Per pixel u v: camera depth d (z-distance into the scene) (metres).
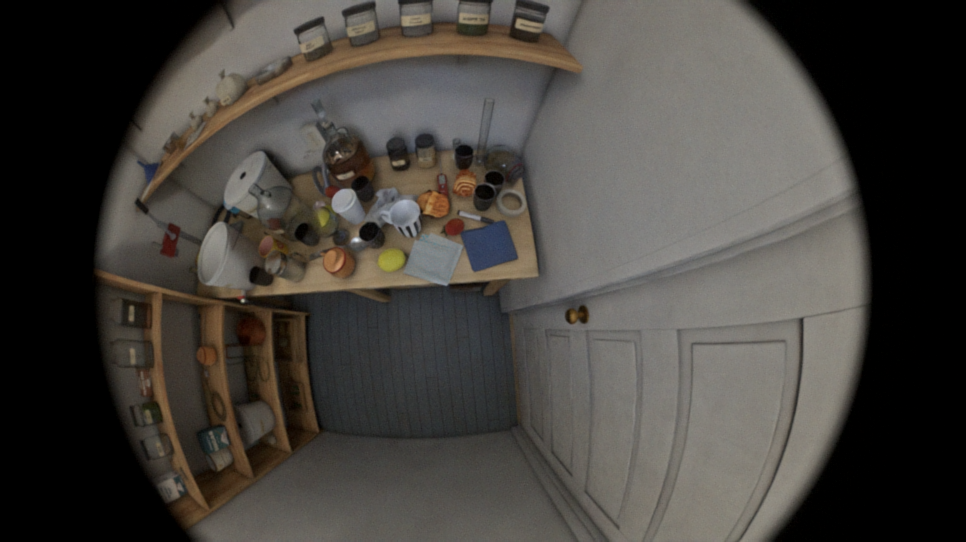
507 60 0.419
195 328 0.488
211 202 0.568
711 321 0.228
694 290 0.266
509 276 0.728
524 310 1.186
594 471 0.506
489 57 0.409
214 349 0.501
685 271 0.278
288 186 0.656
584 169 0.448
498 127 0.707
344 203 0.584
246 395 0.779
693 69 0.103
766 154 0.068
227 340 0.732
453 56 0.397
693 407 0.238
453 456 1.089
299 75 0.201
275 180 0.554
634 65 0.196
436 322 1.522
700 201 0.183
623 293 0.467
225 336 0.720
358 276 0.670
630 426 0.401
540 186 0.720
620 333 0.491
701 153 0.159
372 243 0.617
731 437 0.137
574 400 0.699
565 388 0.785
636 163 0.286
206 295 0.535
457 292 1.575
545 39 0.296
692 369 0.260
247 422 0.580
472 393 1.448
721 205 0.152
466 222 0.749
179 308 0.387
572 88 0.395
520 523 0.511
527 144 0.776
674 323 0.312
